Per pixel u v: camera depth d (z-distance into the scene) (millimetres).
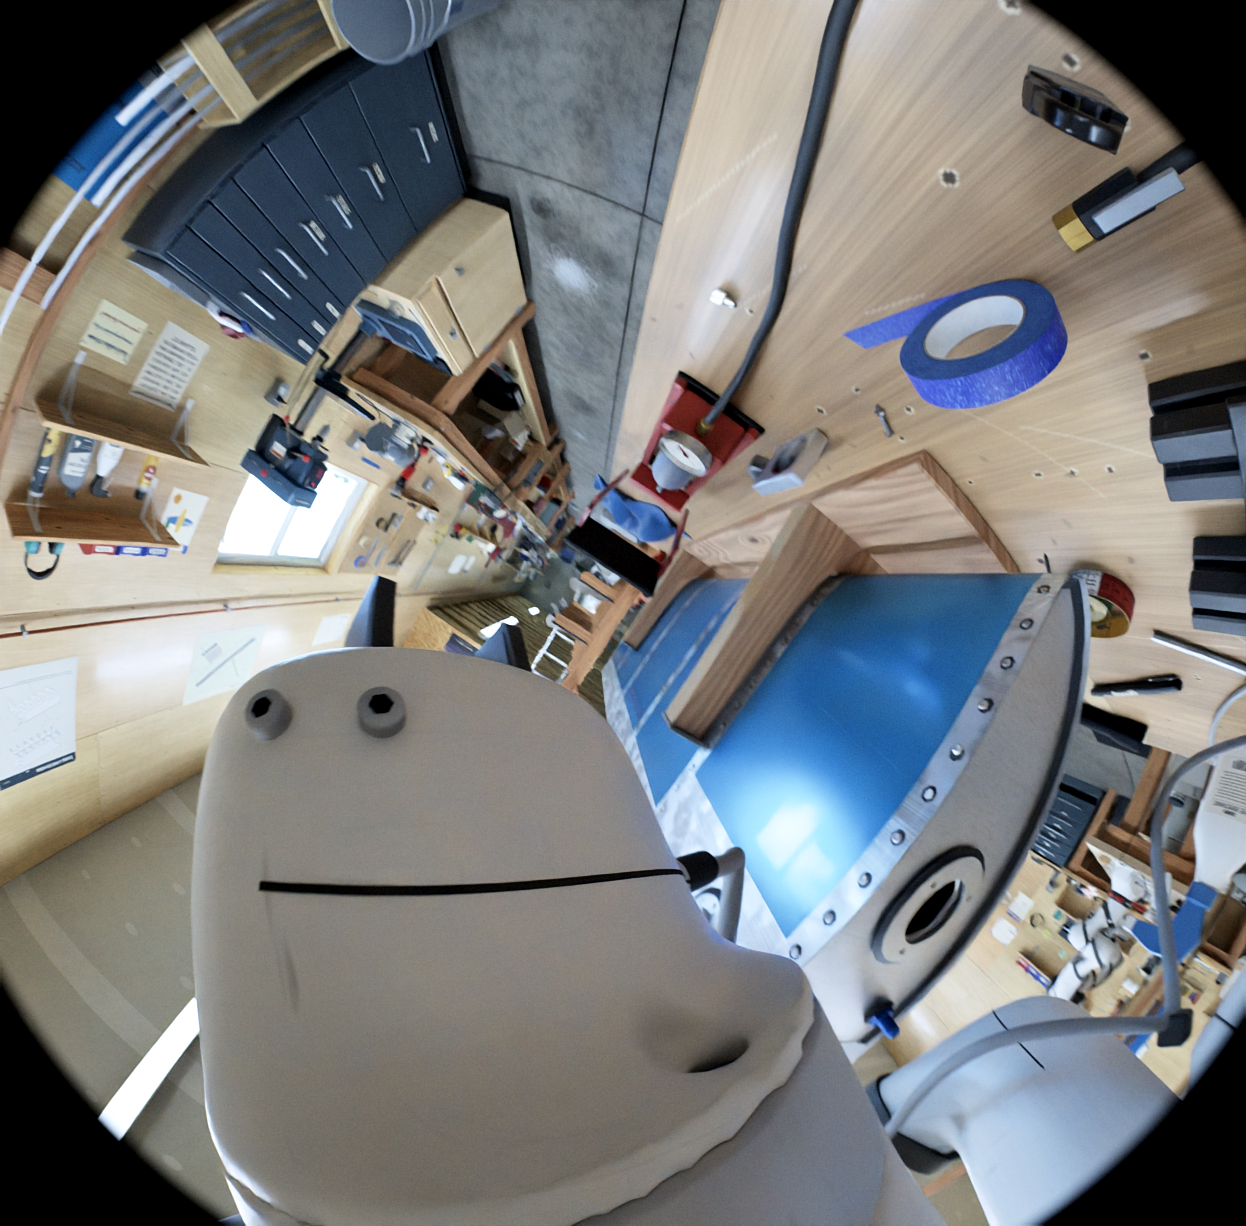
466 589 6406
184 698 1423
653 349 327
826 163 96
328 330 909
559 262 1299
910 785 164
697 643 618
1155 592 133
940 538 282
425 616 4914
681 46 310
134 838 966
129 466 687
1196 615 86
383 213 731
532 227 1131
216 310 571
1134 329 57
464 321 1305
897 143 69
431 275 991
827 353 216
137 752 1096
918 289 131
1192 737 150
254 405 1147
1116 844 733
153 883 897
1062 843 2356
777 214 138
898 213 100
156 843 1077
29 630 394
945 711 171
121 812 974
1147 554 125
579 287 1421
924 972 171
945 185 74
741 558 749
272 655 2210
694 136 111
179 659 1316
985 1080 51
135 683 1028
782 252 155
